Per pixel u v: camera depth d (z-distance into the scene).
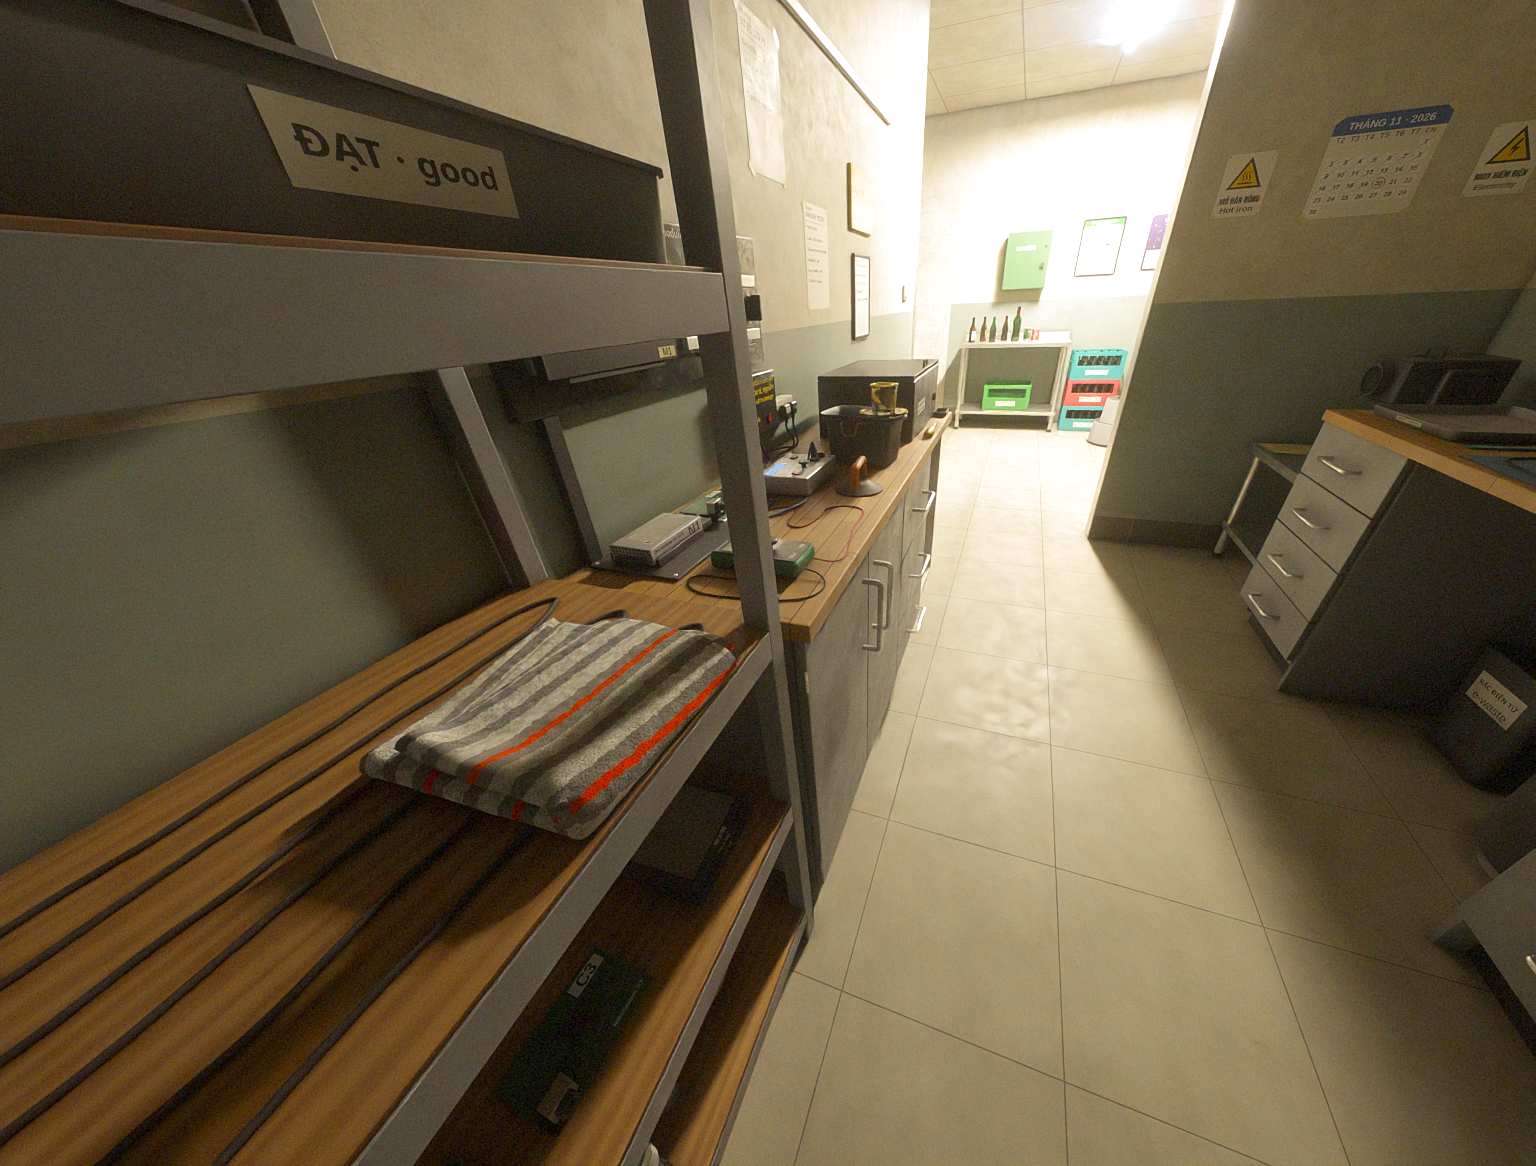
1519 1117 0.800
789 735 0.743
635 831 0.412
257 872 0.362
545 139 0.292
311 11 0.436
